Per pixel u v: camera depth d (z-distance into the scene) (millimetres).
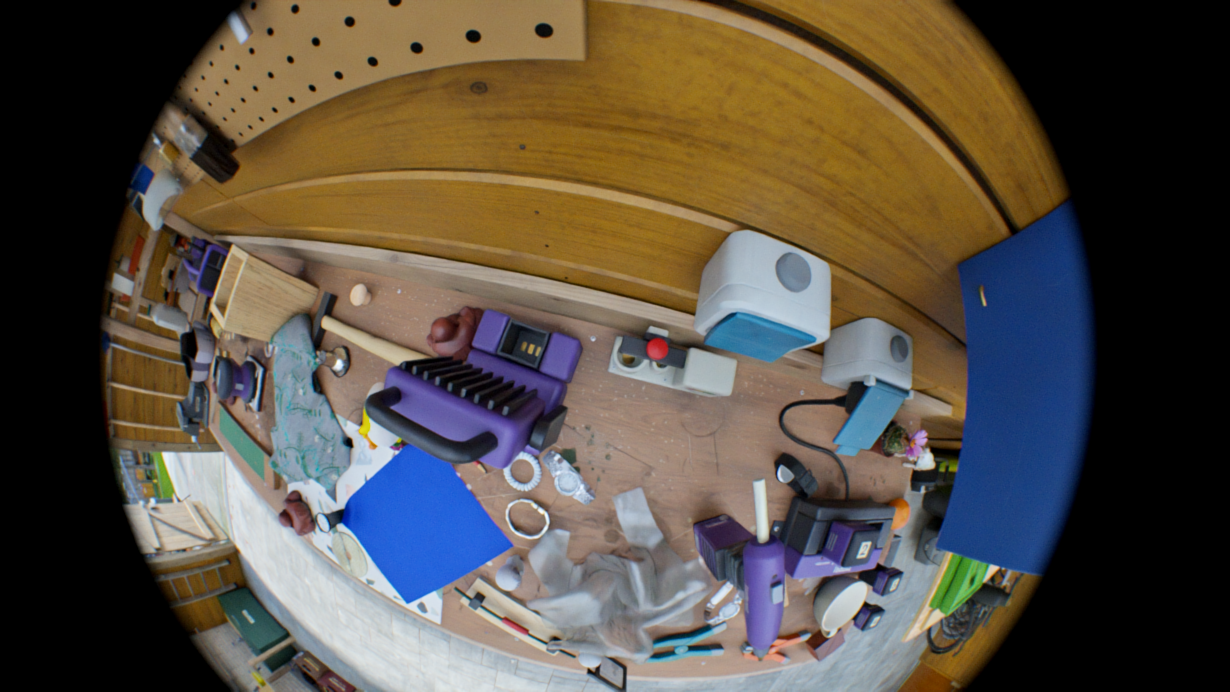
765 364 399
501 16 53
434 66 72
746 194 143
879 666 859
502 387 265
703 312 207
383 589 363
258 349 435
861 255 145
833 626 284
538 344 418
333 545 368
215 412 406
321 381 425
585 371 427
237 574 902
